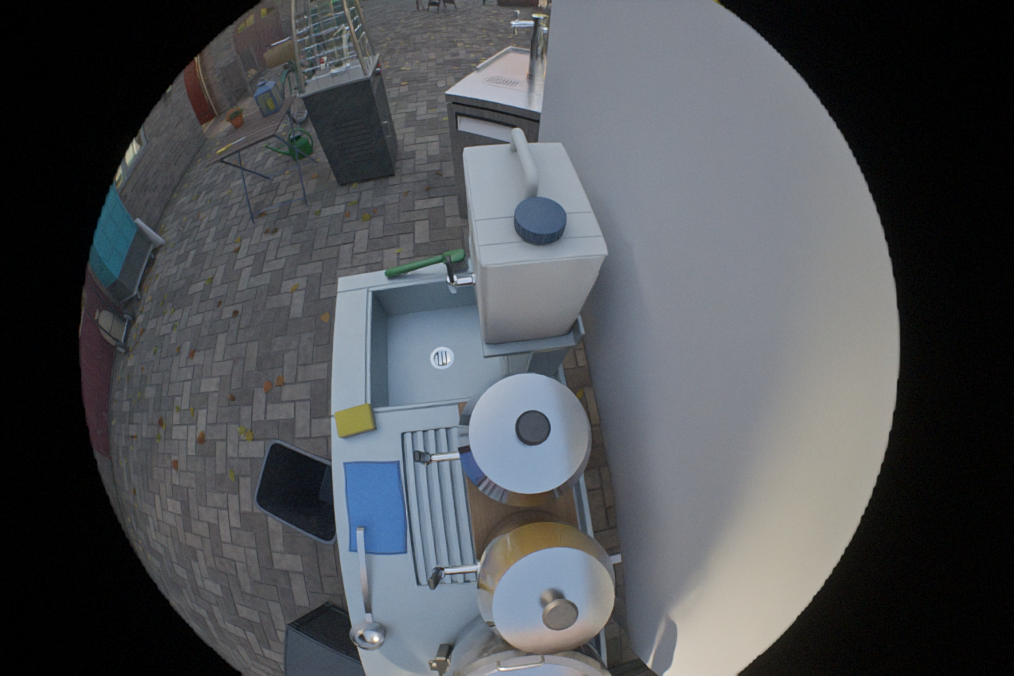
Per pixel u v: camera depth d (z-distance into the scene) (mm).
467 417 398
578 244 406
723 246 279
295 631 846
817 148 120
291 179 2372
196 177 2620
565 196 439
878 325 99
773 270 216
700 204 301
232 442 1548
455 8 4686
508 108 1179
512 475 338
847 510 107
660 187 372
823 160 119
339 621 1104
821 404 168
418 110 2705
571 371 1714
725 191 256
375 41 3888
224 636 980
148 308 1926
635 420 539
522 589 289
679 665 288
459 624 585
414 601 606
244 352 1762
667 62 264
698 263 327
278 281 1955
